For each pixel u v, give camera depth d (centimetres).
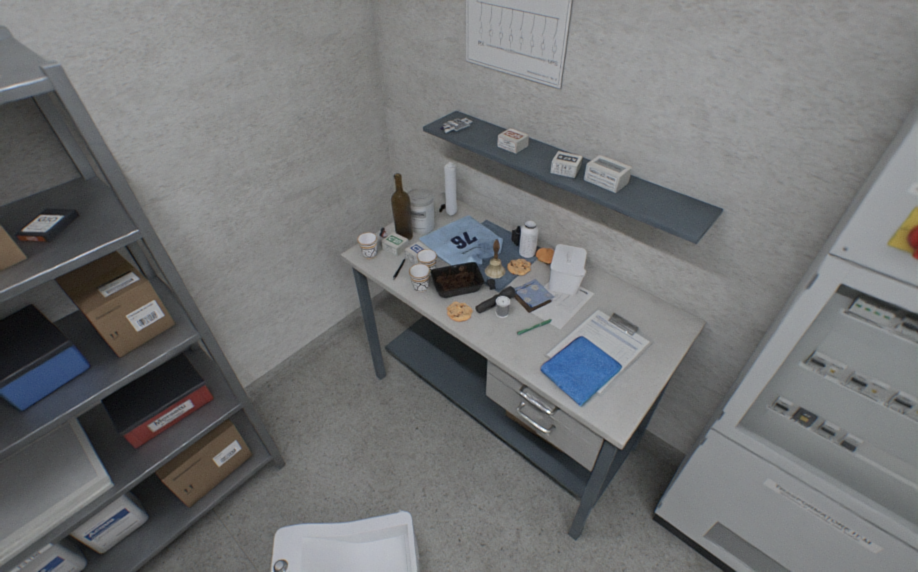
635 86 144.1
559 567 191.9
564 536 200.3
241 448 205.3
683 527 189.3
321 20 186.5
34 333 138.8
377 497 212.8
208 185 182.0
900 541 127.4
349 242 253.8
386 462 224.6
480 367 242.2
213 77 166.1
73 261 118.7
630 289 182.9
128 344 148.3
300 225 223.9
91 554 184.1
